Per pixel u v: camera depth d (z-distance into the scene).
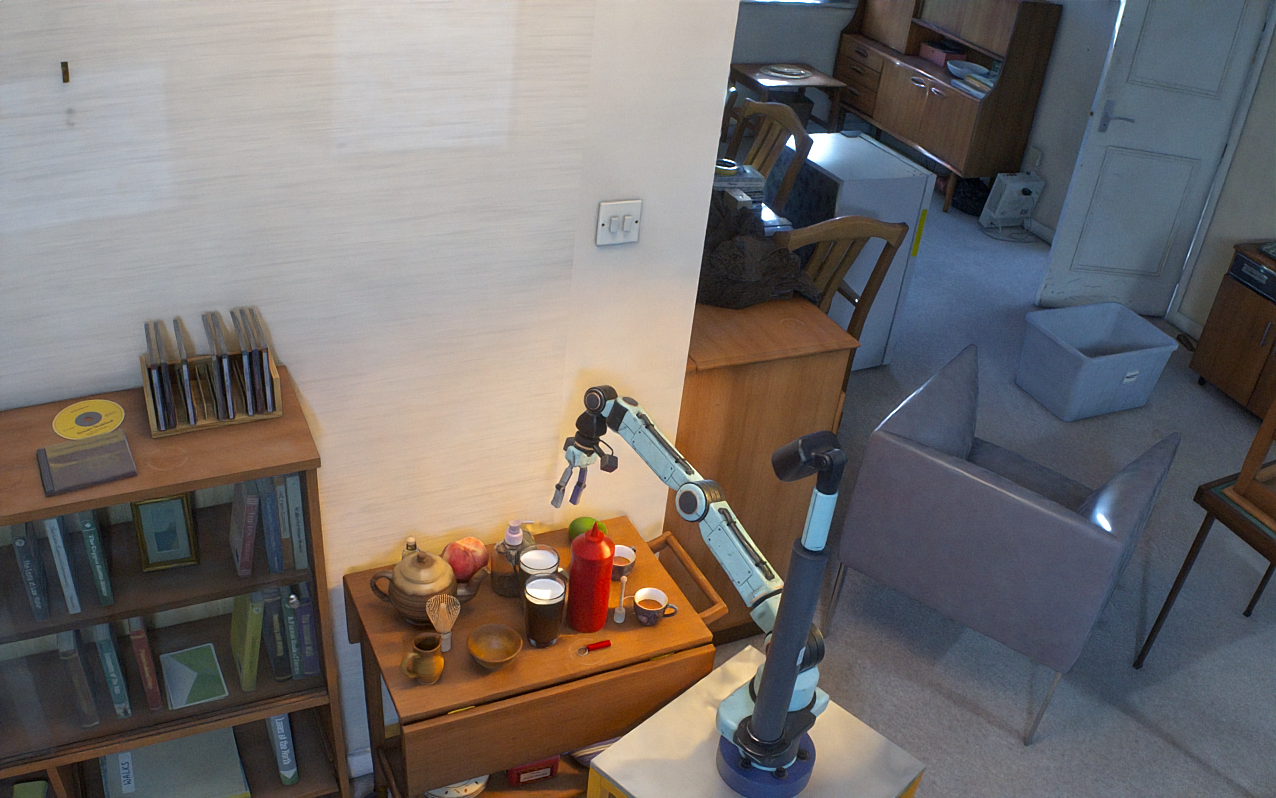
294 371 1.931
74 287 1.646
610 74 1.886
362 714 2.502
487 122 1.833
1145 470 2.835
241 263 1.767
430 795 2.303
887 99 6.441
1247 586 3.687
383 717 2.343
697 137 2.044
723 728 1.771
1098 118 4.775
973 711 3.047
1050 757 2.934
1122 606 3.511
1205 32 4.576
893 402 4.385
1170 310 5.436
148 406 1.639
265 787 2.147
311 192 1.756
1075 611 2.668
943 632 3.305
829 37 6.748
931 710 3.032
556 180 1.960
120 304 1.701
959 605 2.865
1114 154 4.894
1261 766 2.980
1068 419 4.443
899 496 2.826
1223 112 4.828
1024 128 5.999
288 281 1.827
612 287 2.154
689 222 2.149
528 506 2.378
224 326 1.816
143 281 1.700
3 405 1.691
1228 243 5.048
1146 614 3.492
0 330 1.620
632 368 2.294
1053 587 2.673
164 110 1.562
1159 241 5.209
